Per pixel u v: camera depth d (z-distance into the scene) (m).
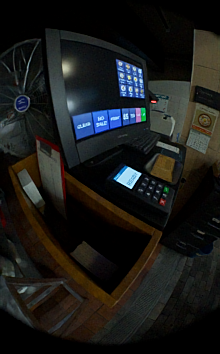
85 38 0.126
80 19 0.266
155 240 0.171
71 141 0.225
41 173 0.436
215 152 0.511
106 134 0.288
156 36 0.759
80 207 0.363
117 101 0.277
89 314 0.430
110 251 0.360
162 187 0.249
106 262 0.178
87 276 0.133
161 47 1.068
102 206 0.241
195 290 0.489
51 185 0.391
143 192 0.232
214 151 0.514
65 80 0.161
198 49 0.231
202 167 0.624
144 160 0.382
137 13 0.355
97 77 0.204
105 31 0.453
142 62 0.274
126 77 0.261
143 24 0.523
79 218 0.379
